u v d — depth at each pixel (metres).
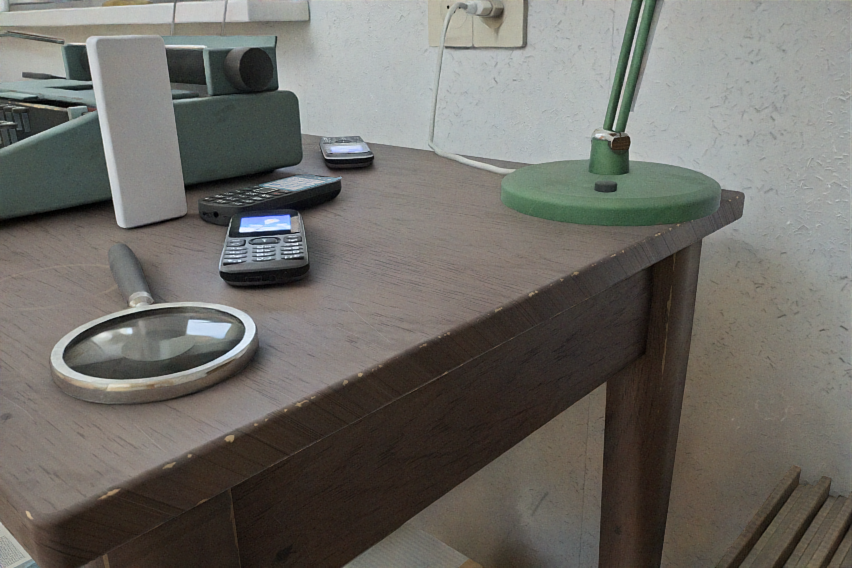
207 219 0.530
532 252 0.456
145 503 0.239
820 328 0.717
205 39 0.761
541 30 0.837
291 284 0.408
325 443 0.353
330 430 0.296
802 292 0.719
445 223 0.525
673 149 0.769
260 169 0.683
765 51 0.684
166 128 0.530
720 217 0.567
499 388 0.459
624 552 0.697
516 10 0.842
